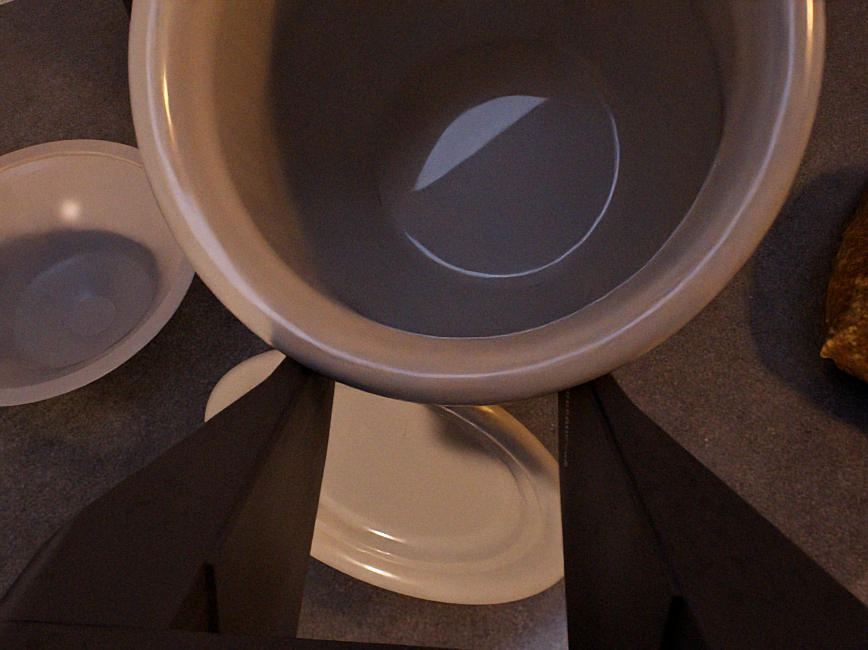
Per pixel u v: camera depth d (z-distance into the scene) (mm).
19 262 346
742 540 93
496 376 116
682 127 204
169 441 321
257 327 122
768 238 369
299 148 209
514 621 282
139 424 325
